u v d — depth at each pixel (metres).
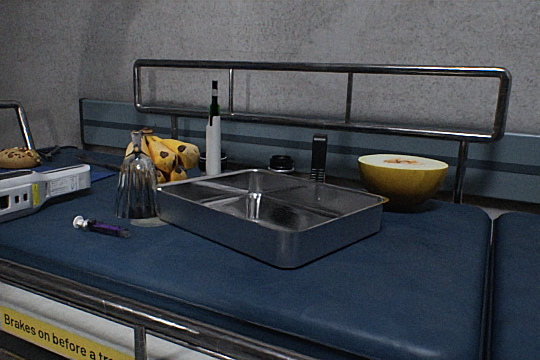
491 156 0.977
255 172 0.863
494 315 0.484
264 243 0.548
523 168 0.953
